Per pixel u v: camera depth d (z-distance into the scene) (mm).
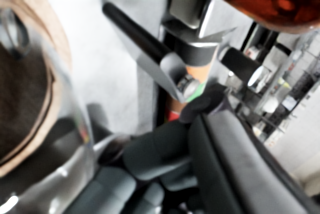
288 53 2873
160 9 190
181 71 153
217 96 51
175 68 142
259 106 3423
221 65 504
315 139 4224
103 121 202
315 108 3813
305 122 4086
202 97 54
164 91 311
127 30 120
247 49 3004
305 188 4984
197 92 285
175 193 62
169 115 306
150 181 54
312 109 3852
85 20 114
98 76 160
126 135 50
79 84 141
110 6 122
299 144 4487
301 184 5135
